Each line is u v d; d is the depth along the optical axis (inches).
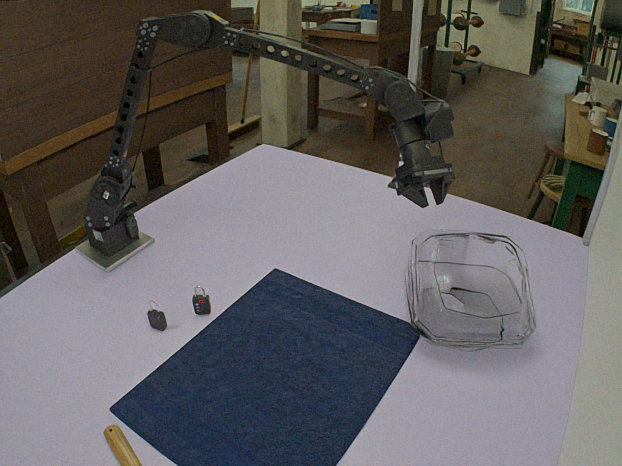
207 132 75.85
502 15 262.05
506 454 21.75
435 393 25.85
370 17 130.65
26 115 41.41
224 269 35.96
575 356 27.83
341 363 27.76
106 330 29.32
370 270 36.32
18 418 21.83
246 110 164.99
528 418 23.76
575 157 58.55
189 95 65.13
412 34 39.55
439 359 28.24
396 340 29.52
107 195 33.40
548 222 84.77
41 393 23.77
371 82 29.81
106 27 46.80
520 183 117.25
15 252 64.23
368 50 123.66
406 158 31.97
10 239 62.64
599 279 29.67
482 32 276.61
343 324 30.77
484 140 145.46
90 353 27.30
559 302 32.91
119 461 20.22
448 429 23.55
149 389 25.14
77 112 48.06
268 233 40.65
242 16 291.22
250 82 205.32
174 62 59.77
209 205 44.87
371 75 29.70
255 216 43.16
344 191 47.98
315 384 26.28
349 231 41.24
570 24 406.85
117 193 33.74
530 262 37.62
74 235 68.07
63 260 36.14
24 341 27.39
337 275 35.69
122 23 48.74
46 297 31.75
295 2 109.19
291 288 33.94
